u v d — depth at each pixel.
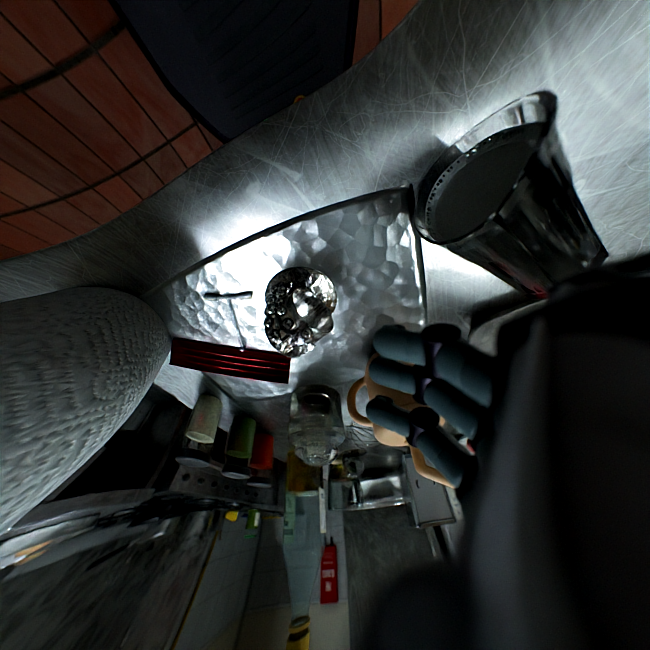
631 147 0.138
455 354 0.059
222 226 0.154
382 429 0.182
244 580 1.897
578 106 0.120
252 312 0.210
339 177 0.140
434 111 0.113
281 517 2.132
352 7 0.434
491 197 0.100
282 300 0.156
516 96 0.113
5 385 0.114
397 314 0.225
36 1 0.591
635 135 0.134
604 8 0.105
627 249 0.189
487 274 0.199
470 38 0.100
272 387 0.292
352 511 1.499
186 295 0.190
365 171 0.138
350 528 1.407
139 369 0.166
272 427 0.378
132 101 0.649
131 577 1.329
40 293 0.174
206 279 0.182
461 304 0.222
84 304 0.152
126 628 1.320
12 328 0.128
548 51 0.107
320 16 0.435
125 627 1.317
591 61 0.112
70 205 0.823
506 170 0.094
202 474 1.225
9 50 0.632
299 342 0.150
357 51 0.602
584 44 0.109
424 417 0.086
